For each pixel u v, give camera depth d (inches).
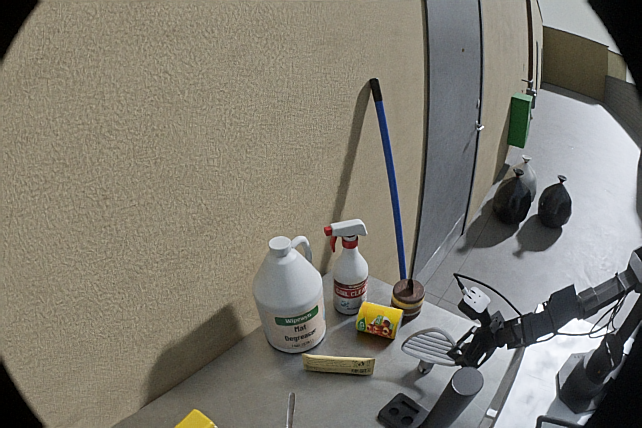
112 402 20.09
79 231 16.16
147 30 15.34
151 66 16.67
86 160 15.41
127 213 18.75
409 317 29.95
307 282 25.15
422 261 70.79
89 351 17.95
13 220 11.98
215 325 28.03
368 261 48.02
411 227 57.77
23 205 12.45
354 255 28.86
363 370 24.81
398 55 37.38
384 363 26.15
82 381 17.47
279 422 21.61
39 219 13.59
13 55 8.80
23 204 12.44
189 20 17.20
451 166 67.10
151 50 16.19
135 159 18.14
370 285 35.27
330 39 27.61
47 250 14.41
